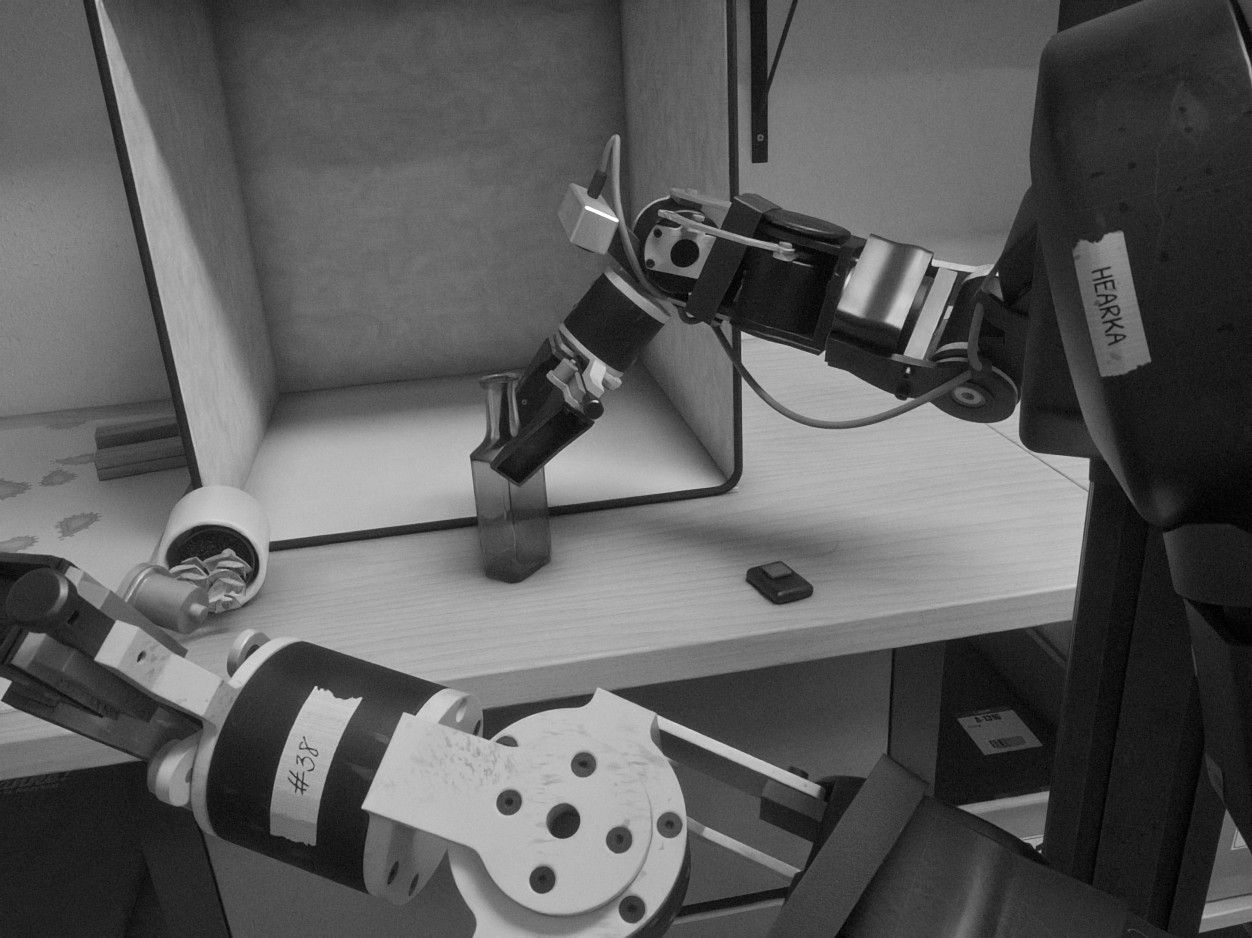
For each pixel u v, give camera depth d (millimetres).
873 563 788
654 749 253
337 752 258
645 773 250
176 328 805
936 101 1319
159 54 849
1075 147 181
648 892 238
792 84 1279
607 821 240
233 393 983
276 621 754
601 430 1073
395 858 259
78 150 1161
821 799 258
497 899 239
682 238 700
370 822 253
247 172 1152
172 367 791
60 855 1062
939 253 1396
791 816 264
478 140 1184
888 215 1363
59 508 965
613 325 717
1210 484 192
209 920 749
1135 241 174
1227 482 190
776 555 808
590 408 672
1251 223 166
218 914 748
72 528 921
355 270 1213
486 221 1220
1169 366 177
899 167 1342
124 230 1201
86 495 991
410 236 1210
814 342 687
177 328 808
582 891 234
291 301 1213
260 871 741
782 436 1044
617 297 713
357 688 271
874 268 666
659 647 697
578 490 933
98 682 239
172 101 876
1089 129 180
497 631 725
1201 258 170
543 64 1167
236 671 272
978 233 1396
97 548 879
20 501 986
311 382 1252
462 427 1105
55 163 1162
